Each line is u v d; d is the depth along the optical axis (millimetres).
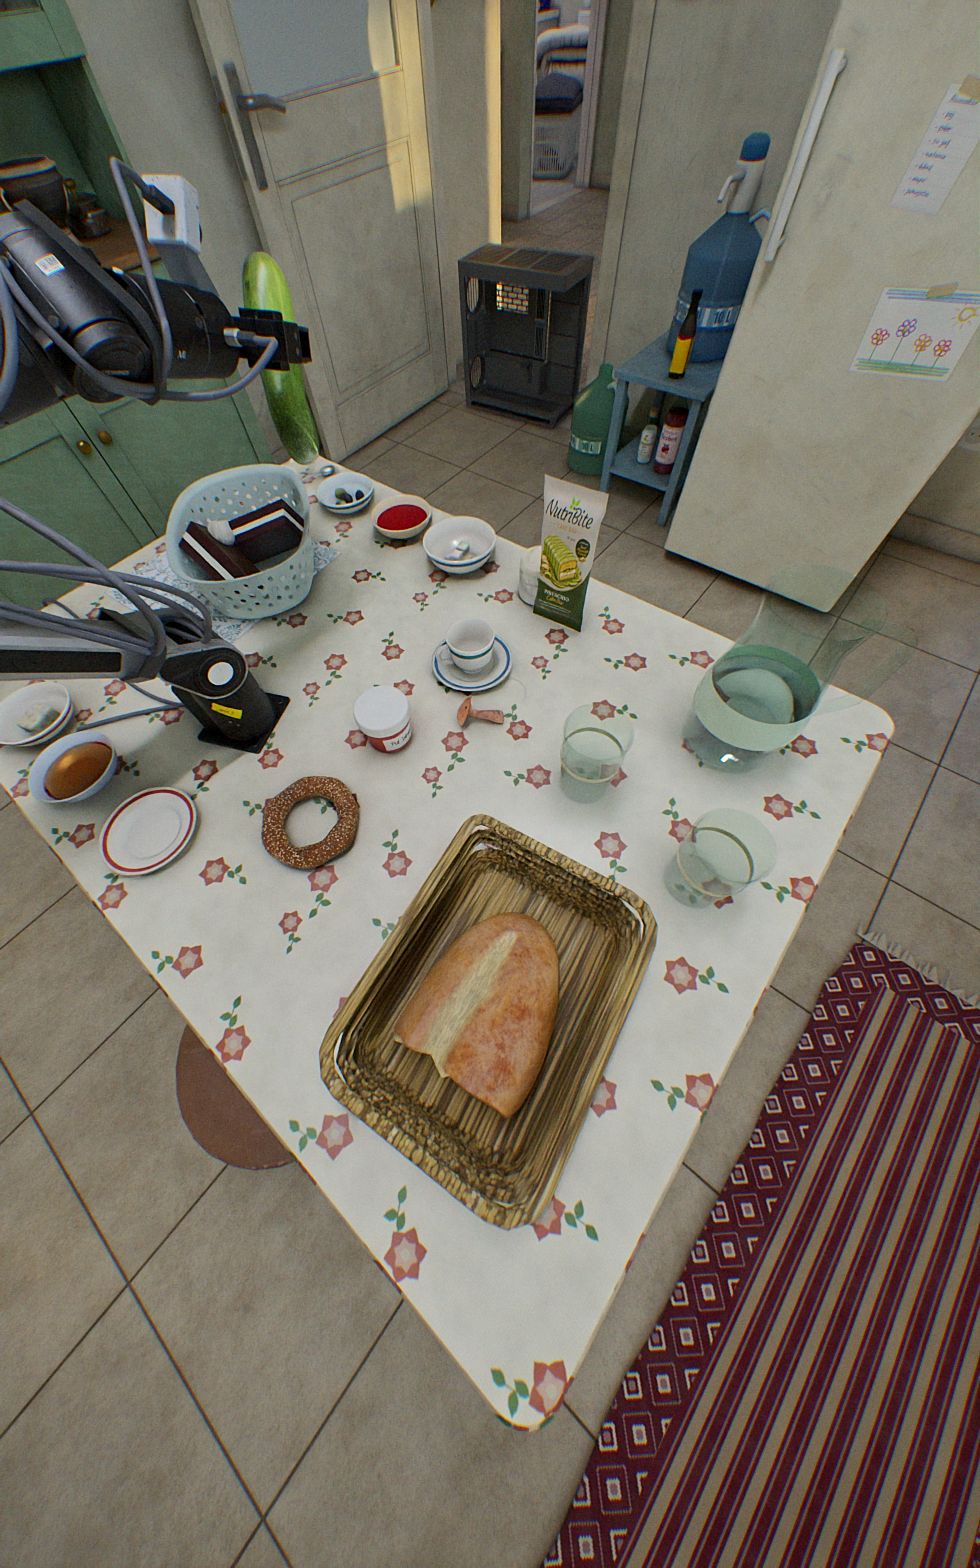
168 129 1484
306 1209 957
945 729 1402
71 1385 857
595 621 668
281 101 1462
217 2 1301
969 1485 739
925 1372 798
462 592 713
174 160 1527
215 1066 676
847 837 1262
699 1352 824
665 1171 373
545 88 4202
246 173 1526
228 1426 822
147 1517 779
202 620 526
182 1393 844
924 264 975
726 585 1750
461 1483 776
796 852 491
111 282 311
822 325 1124
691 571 1799
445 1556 742
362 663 656
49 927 1274
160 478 1610
